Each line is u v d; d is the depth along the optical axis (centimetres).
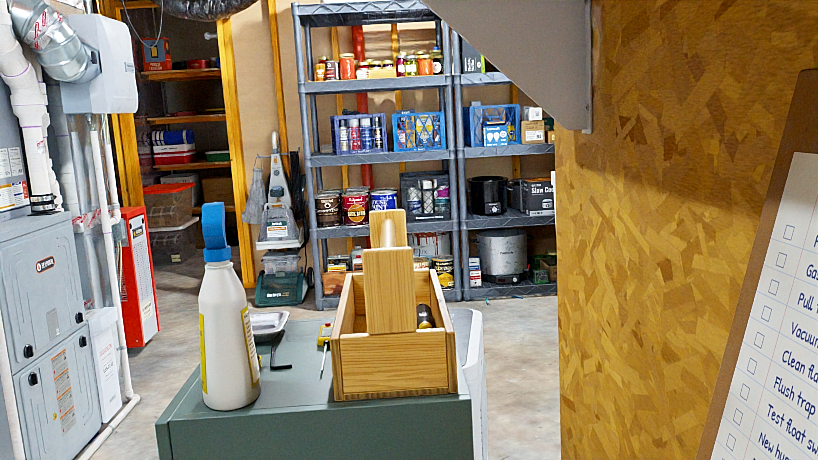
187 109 684.8
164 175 660.6
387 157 409.0
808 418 26.2
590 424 70.8
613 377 62.1
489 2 61.9
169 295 482.4
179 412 87.7
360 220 415.9
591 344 68.6
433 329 88.2
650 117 49.6
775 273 29.9
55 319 237.8
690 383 45.5
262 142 482.5
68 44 240.6
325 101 479.5
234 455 86.7
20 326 215.7
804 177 29.0
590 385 69.9
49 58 240.1
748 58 35.8
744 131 36.6
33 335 223.0
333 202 414.8
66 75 247.4
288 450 86.9
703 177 41.8
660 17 46.7
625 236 56.5
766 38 34.0
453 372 88.2
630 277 55.9
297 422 86.4
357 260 429.0
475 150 410.5
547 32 62.6
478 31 62.3
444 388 88.7
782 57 32.7
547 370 308.6
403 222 119.4
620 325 59.2
